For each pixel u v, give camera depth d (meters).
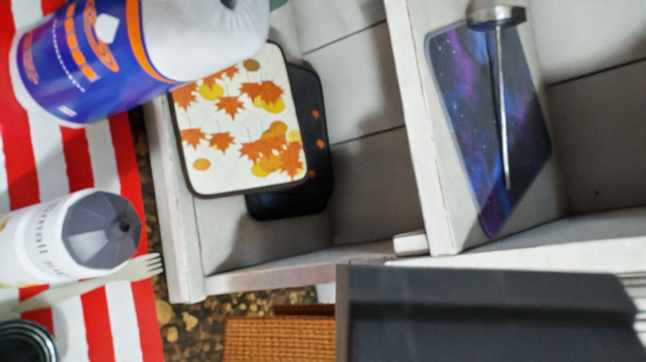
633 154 0.613
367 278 0.053
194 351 0.683
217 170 0.650
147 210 0.669
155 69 0.487
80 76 0.523
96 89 0.530
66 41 0.514
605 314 0.051
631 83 0.613
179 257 0.634
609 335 0.050
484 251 0.388
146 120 0.687
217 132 0.661
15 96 0.576
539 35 0.667
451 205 0.405
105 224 0.387
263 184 0.684
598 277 0.054
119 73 0.503
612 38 0.623
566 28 0.650
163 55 0.470
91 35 0.492
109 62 0.497
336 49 0.840
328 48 0.849
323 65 0.855
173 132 0.650
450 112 0.430
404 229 0.778
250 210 0.712
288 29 0.863
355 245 0.785
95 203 0.392
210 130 0.657
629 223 0.428
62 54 0.521
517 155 0.532
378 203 0.802
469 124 0.455
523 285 0.053
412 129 0.412
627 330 0.051
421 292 0.052
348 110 0.829
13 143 0.565
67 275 0.405
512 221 0.494
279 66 0.728
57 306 0.568
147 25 0.456
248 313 0.762
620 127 0.620
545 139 0.614
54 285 0.569
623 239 0.337
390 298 0.051
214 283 0.636
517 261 0.373
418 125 0.409
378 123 0.799
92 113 0.574
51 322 0.561
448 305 0.051
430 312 0.051
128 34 0.469
